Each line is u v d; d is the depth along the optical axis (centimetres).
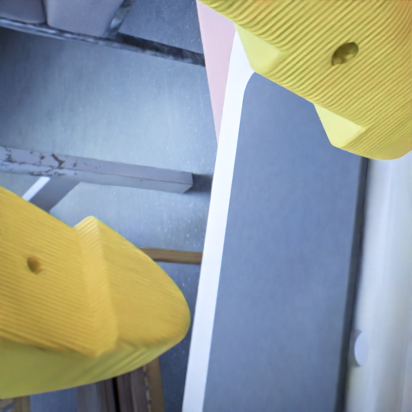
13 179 292.8
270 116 8.1
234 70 9.0
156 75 224.5
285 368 7.1
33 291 5.9
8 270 5.9
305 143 7.6
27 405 151.8
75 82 264.6
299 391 6.9
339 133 5.3
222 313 8.0
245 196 8.1
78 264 6.6
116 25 181.7
